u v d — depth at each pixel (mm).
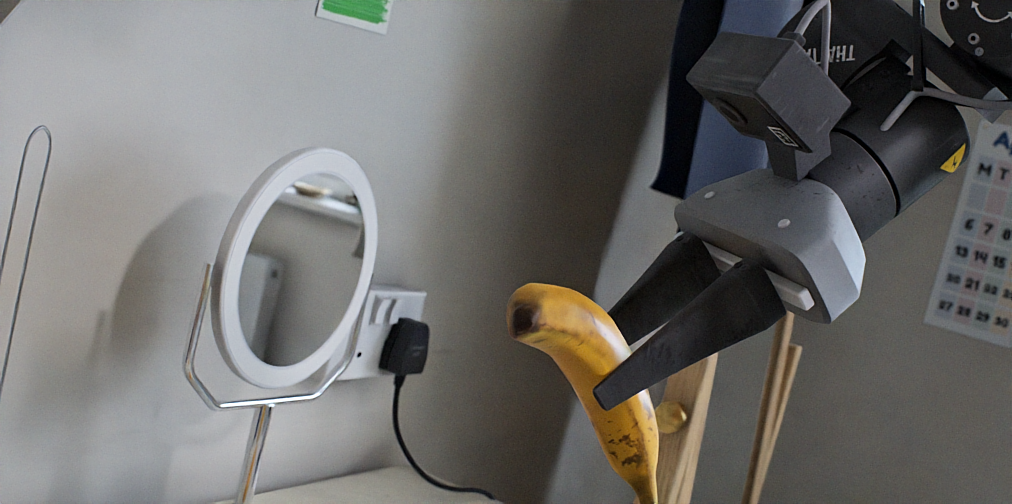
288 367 895
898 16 591
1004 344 2149
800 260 525
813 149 546
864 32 601
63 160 783
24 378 801
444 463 1402
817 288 528
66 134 780
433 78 1162
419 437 1331
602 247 1652
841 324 2291
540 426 1627
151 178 862
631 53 1566
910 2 2251
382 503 1122
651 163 1733
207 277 795
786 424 2331
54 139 772
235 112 924
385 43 1076
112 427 892
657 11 1607
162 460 954
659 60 1658
